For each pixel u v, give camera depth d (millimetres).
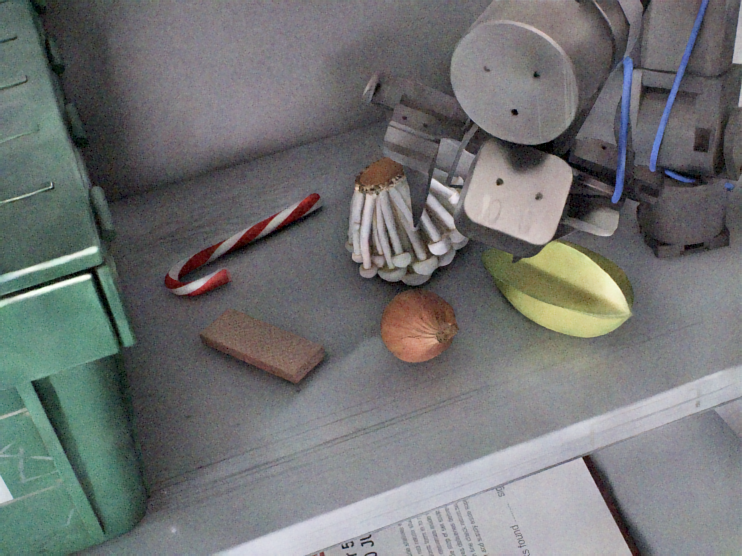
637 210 866
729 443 1067
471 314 814
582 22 499
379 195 820
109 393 623
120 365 639
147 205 982
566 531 1008
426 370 776
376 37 994
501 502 1043
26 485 638
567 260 764
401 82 627
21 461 625
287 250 904
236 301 862
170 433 763
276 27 958
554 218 548
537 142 519
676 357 753
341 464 720
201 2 925
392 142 625
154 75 947
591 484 1045
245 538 685
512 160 553
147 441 760
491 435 722
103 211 581
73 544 684
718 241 830
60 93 698
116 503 674
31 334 553
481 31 496
